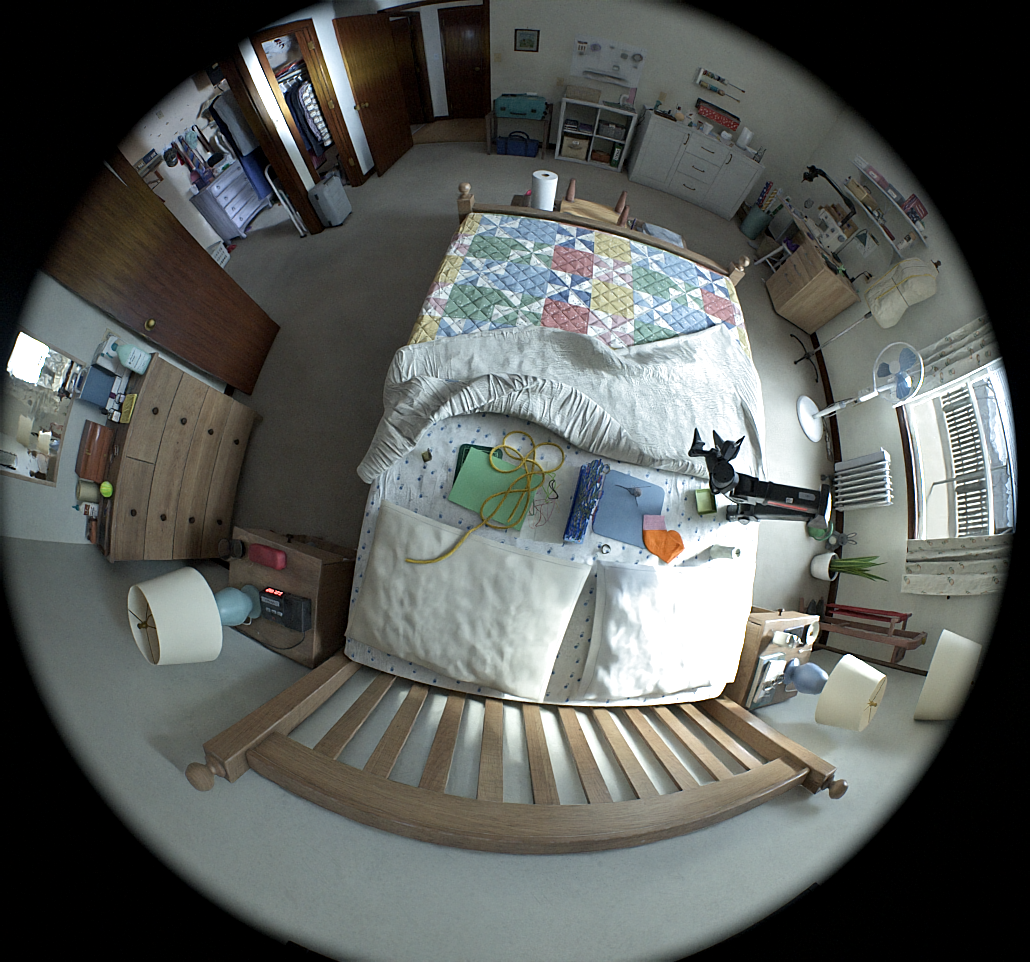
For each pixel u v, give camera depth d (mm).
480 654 693
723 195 1696
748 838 180
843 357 1370
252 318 1385
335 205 1618
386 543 753
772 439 1558
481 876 214
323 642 857
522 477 863
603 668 710
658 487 887
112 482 553
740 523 809
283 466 1501
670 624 702
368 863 191
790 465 1532
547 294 991
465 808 353
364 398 1565
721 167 1379
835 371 1491
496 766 507
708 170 1490
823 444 1566
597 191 1936
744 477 656
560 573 748
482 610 710
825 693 466
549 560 770
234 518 1447
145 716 197
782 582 1407
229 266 1841
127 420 585
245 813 173
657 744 592
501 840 273
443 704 832
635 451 827
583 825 317
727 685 866
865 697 306
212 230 1594
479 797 396
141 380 623
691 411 914
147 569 761
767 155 1094
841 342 1362
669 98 1019
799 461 1538
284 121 711
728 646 693
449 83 1682
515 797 450
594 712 799
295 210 1573
